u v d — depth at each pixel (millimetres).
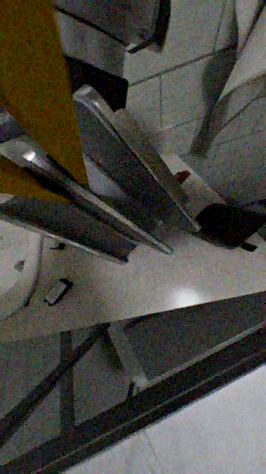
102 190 122
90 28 67
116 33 71
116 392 698
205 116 296
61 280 220
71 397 714
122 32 73
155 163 128
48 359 694
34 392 328
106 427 154
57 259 258
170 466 119
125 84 108
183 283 188
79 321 193
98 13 63
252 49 164
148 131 299
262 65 166
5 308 218
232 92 244
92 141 75
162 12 78
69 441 160
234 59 217
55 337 777
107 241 146
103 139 65
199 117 295
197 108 276
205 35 187
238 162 483
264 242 192
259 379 132
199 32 183
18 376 561
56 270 246
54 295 209
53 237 99
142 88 226
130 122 104
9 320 217
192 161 424
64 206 111
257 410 123
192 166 447
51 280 237
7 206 89
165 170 137
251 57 167
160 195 88
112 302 196
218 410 128
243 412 124
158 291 190
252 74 174
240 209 151
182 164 316
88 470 127
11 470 160
